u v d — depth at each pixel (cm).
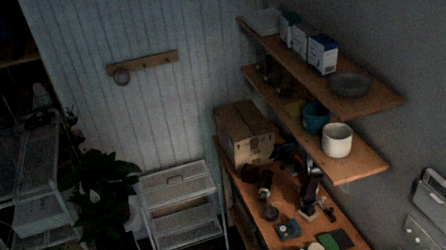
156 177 274.2
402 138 135.4
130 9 203.7
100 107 231.2
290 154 199.1
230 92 251.6
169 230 272.8
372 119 150.1
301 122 172.5
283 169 222.6
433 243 133.1
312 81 142.4
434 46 110.7
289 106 182.2
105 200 197.1
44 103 261.9
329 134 157.3
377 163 146.5
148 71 226.9
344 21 151.1
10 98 522.3
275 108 183.6
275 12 195.4
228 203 289.5
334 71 143.9
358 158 149.8
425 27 112.1
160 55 220.9
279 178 218.3
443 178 120.2
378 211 163.6
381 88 133.6
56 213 209.1
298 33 151.7
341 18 152.6
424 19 111.7
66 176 198.2
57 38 201.3
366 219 175.5
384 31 129.9
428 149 124.2
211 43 227.9
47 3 190.5
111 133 243.7
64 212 192.2
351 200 184.7
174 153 267.0
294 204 201.8
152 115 244.3
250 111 230.5
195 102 248.9
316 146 158.3
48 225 211.3
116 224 213.0
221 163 264.1
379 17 130.5
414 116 126.5
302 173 219.5
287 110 179.8
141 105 238.5
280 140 245.3
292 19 158.4
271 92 195.4
